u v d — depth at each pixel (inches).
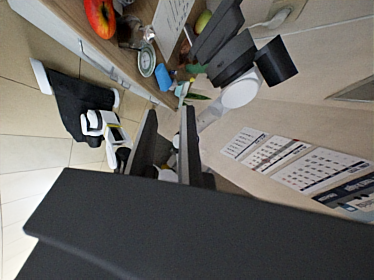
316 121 29.82
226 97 10.92
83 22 10.87
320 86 24.61
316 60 20.26
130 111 57.49
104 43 12.44
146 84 18.75
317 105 29.83
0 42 26.68
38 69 26.77
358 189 27.18
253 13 17.43
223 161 41.20
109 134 21.81
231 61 10.04
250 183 36.72
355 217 27.53
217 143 42.44
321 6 14.97
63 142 45.29
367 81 20.58
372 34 15.96
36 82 32.08
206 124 15.02
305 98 29.11
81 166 58.67
